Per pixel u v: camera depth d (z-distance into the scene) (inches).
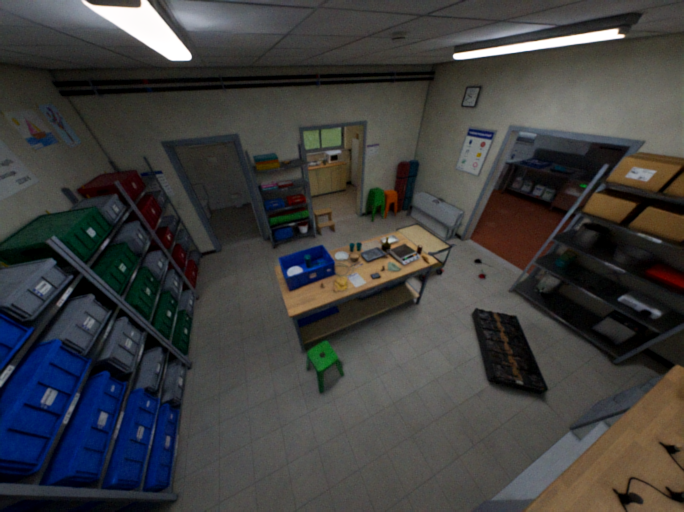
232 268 161.71
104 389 57.98
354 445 79.78
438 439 80.27
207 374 101.70
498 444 78.58
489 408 87.27
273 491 71.38
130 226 95.08
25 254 62.42
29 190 71.54
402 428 83.21
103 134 113.53
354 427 83.98
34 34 44.00
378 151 184.13
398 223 204.99
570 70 99.13
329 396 92.68
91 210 72.12
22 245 56.23
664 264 89.86
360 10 39.02
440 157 176.74
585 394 89.90
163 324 93.77
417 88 165.89
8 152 68.45
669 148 81.79
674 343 93.46
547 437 79.62
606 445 51.81
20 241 58.46
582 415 84.39
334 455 77.82
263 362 105.23
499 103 128.34
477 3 37.52
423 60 132.58
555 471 59.79
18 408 39.39
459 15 44.06
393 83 156.73
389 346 109.37
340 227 202.98
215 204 239.15
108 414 57.41
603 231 95.13
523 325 115.97
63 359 49.87
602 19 50.88
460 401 89.53
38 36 45.51
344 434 82.40
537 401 88.57
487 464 74.60
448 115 160.15
